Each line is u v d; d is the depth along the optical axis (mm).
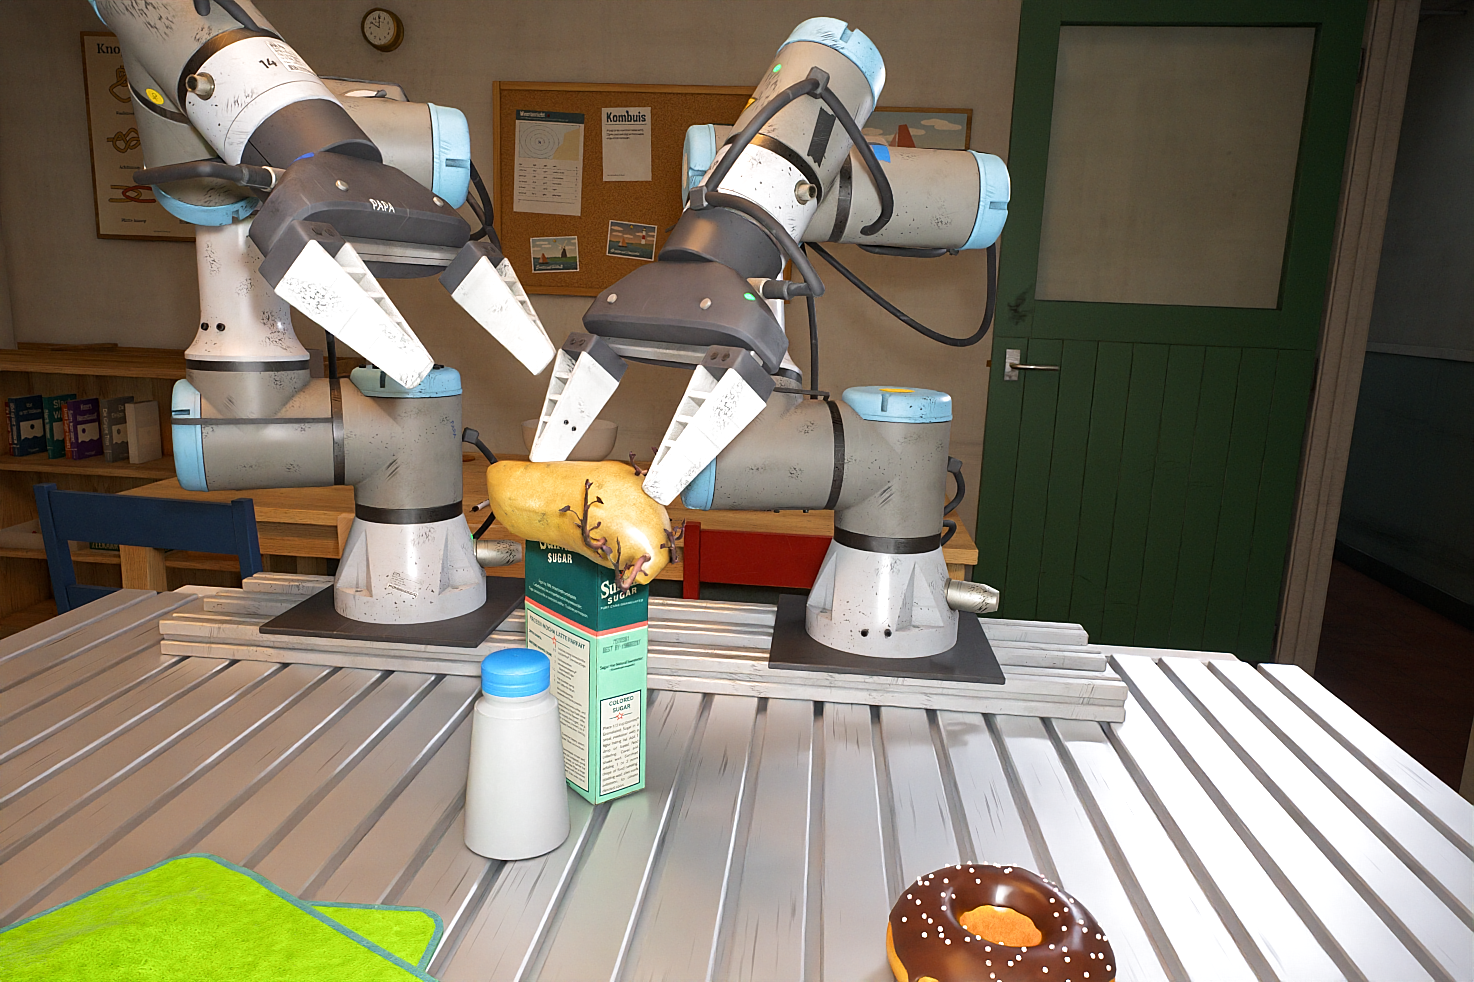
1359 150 2749
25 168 3241
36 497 1782
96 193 3218
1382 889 569
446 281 554
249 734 713
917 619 814
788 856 579
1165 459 2936
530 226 3108
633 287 539
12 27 3157
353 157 491
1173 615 3019
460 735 717
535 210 3097
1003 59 2905
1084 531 3005
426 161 612
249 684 792
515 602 902
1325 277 2788
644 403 3197
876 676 791
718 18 2956
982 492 3023
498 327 548
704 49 2976
